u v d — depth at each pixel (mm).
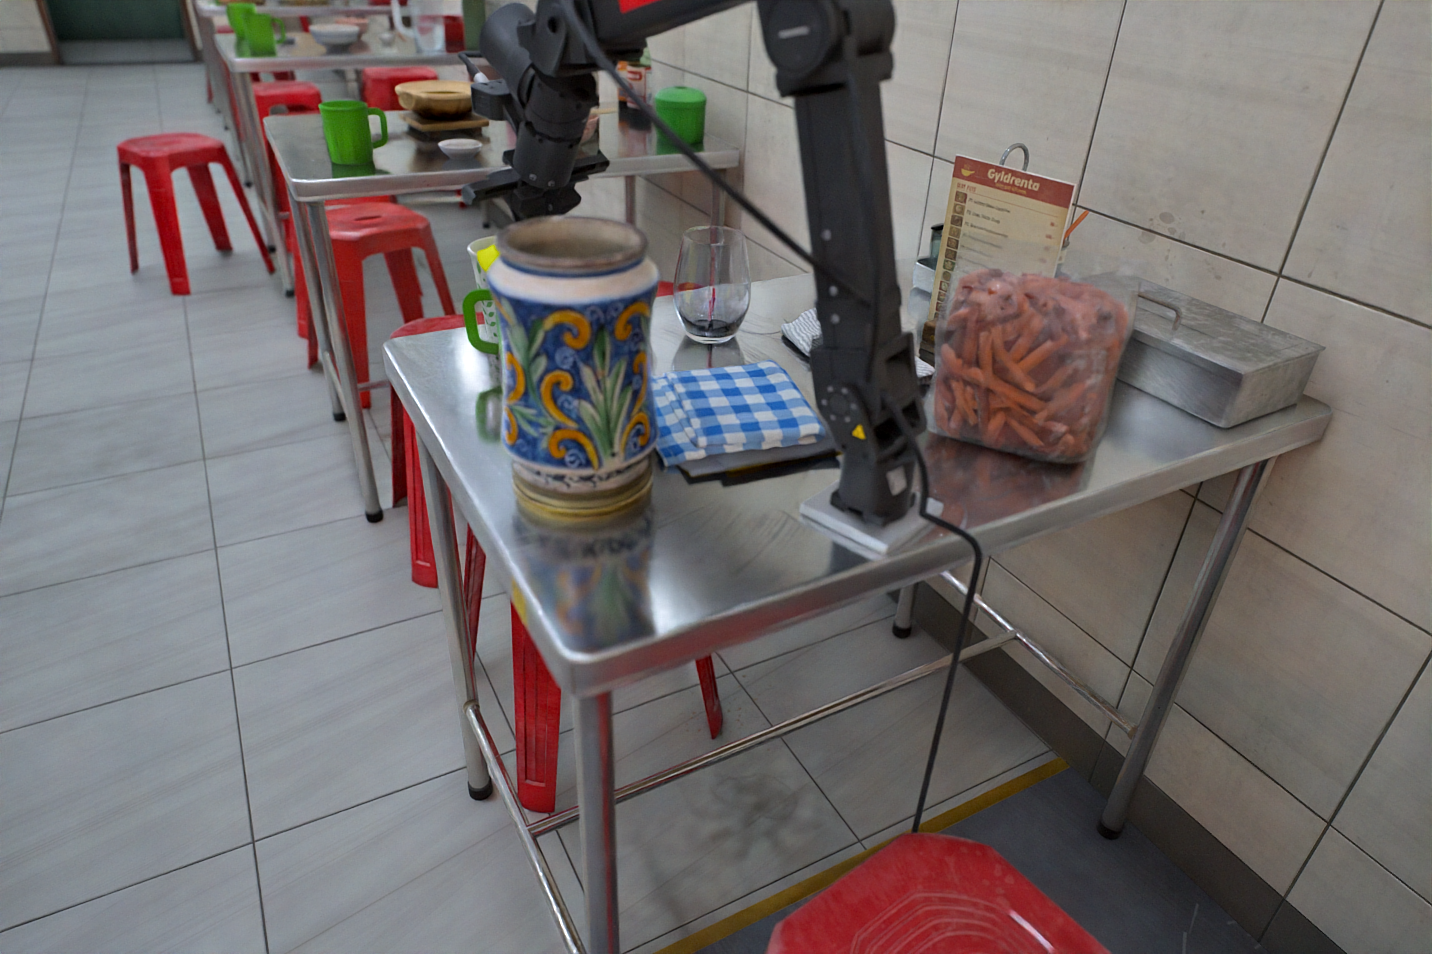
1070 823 1428
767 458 841
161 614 1746
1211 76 1061
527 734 1359
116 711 1538
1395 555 999
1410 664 1011
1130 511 1300
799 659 1716
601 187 2775
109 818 1362
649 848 1358
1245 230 1065
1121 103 1170
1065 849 1387
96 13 7738
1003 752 1545
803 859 1353
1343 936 1154
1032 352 840
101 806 1379
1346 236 971
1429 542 966
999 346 841
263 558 1905
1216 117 1066
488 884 1298
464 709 1303
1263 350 959
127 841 1331
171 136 3125
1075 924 799
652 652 650
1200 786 1298
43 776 1421
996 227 998
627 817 1403
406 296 2769
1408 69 890
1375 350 971
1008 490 831
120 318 2913
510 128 2049
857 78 624
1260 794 1215
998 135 1361
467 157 1788
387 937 1225
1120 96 1169
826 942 775
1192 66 1078
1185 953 1254
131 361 2657
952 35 1400
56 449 2232
